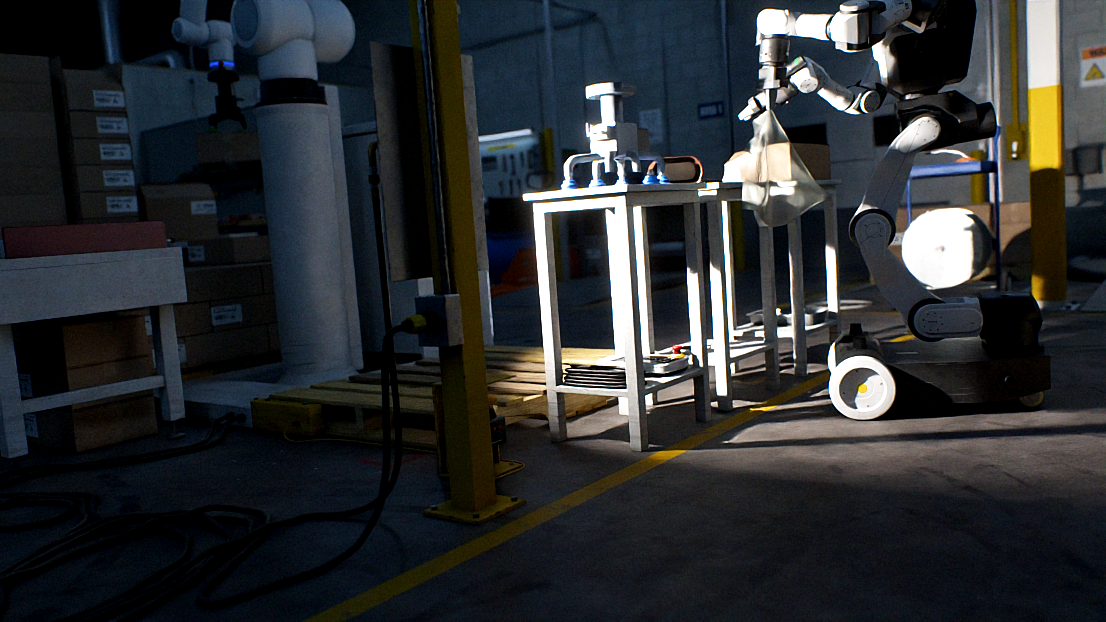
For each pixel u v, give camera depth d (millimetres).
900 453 2442
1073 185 8383
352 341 4228
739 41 10116
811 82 3026
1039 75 4848
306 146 3949
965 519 1916
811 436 2687
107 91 5085
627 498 2226
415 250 2119
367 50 13890
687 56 10613
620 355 3071
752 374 3749
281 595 1775
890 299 2986
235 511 2286
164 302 3167
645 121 11061
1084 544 1738
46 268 2856
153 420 3400
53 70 5020
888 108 9231
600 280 8804
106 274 3006
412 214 2110
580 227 9505
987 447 2439
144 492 2607
